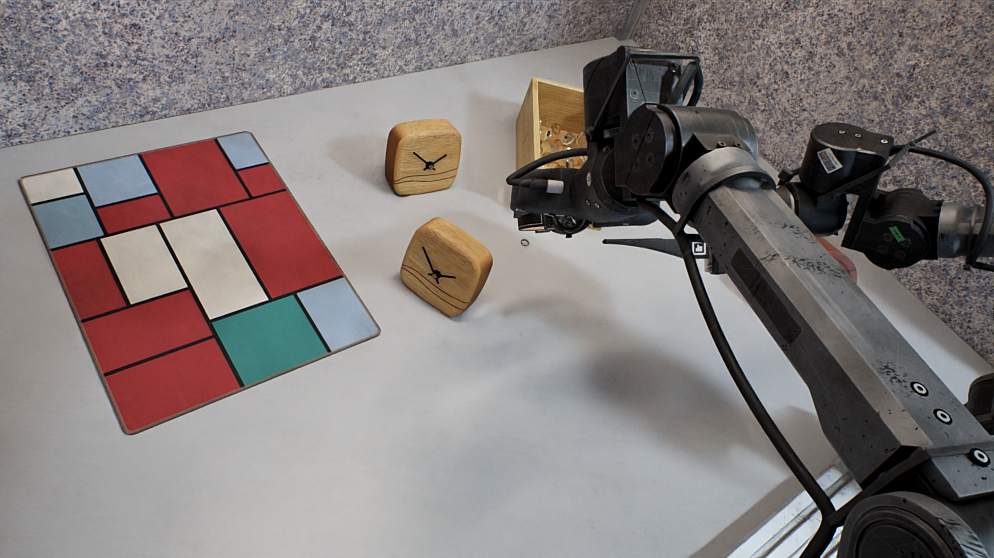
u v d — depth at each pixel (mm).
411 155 936
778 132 1240
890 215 682
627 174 468
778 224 385
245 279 824
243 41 938
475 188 1028
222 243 847
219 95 980
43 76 818
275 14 935
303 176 954
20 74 801
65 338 723
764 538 740
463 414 787
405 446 745
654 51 498
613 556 728
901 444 291
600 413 836
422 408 779
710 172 411
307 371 771
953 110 1011
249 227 873
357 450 728
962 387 1029
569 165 1076
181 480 664
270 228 881
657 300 979
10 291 740
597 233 1035
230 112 995
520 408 811
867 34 1072
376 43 1074
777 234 377
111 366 715
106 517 628
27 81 812
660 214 454
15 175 833
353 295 849
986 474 280
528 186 596
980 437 295
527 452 778
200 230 851
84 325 736
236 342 769
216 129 967
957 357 1069
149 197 863
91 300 756
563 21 1294
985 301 1056
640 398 865
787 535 758
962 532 256
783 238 376
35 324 724
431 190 991
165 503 648
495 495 736
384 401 772
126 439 675
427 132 928
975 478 277
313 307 824
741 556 720
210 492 664
